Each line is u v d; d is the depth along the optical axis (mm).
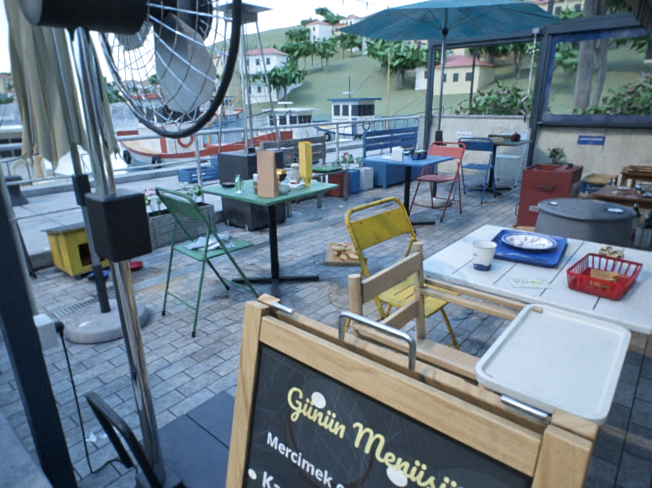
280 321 726
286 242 4133
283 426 719
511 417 514
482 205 5476
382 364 632
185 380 2091
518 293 1297
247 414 768
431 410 541
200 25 928
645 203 3777
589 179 5508
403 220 2136
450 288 1296
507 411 514
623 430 1736
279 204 4694
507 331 1025
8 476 1103
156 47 828
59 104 2060
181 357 2281
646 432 1724
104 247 900
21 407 1917
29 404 1234
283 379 715
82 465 1604
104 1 769
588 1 8325
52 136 2086
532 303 1274
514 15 4917
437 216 4985
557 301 1239
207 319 2679
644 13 4298
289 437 710
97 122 837
